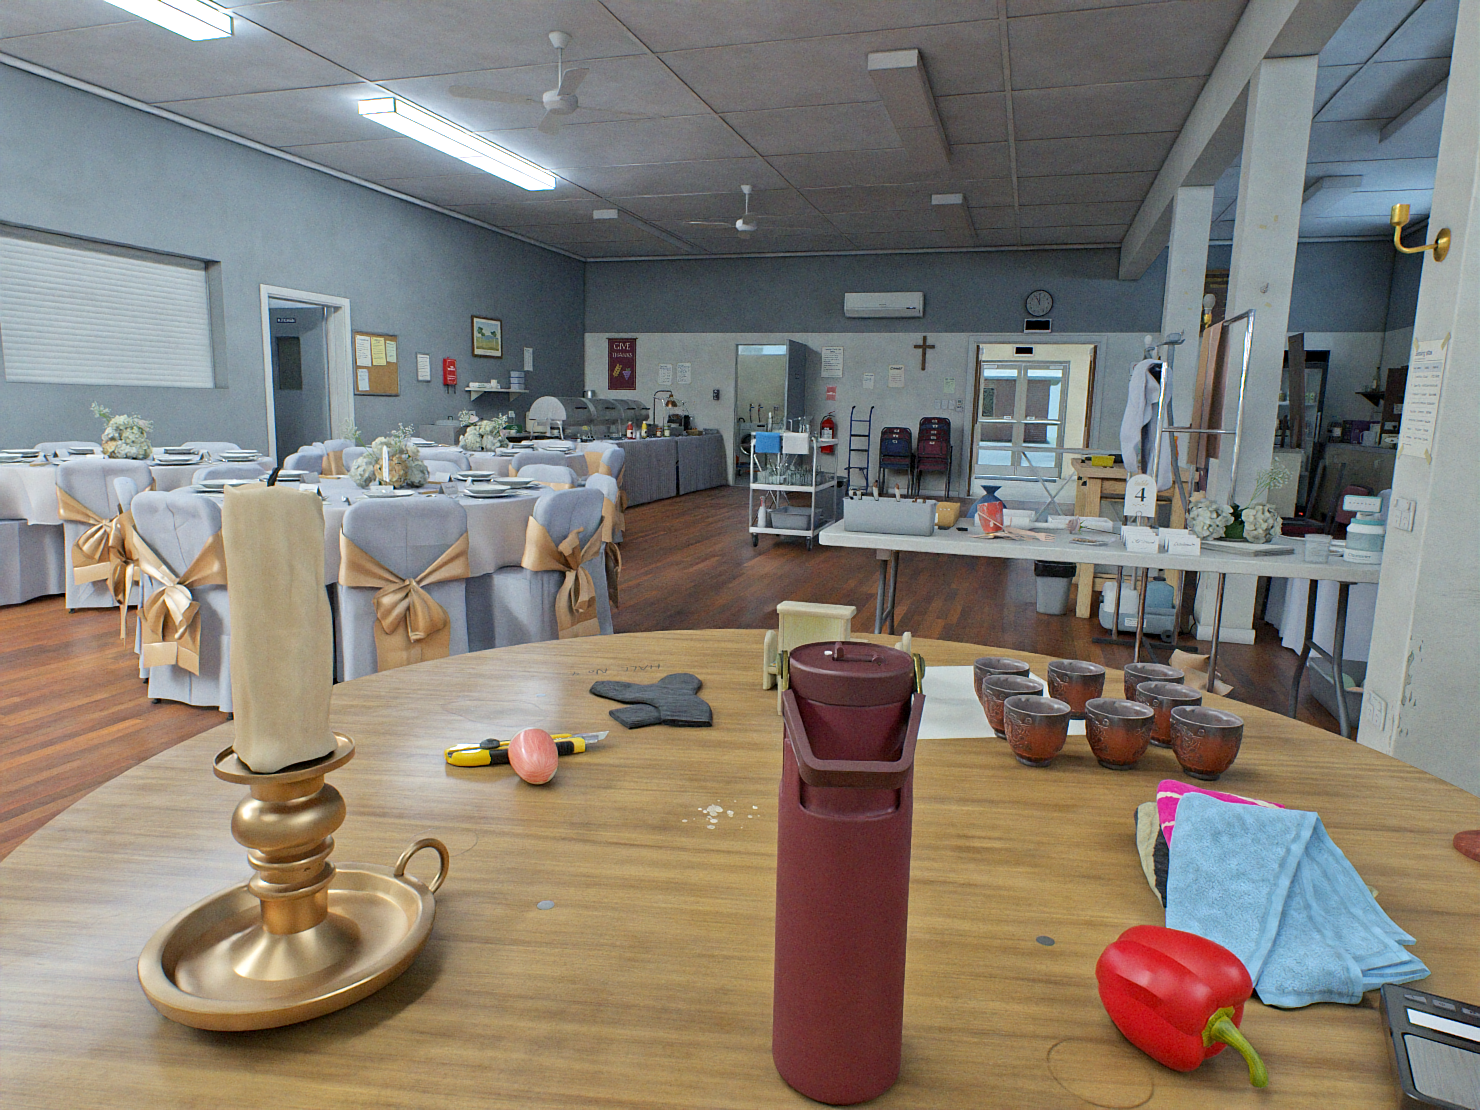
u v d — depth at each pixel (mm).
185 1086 544
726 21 5158
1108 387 11733
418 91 6459
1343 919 692
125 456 5444
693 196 9491
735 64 5803
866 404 12709
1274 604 5056
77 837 855
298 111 6980
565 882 787
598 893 770
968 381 12234
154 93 6643
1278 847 725
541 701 1281
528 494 4029
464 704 1262
